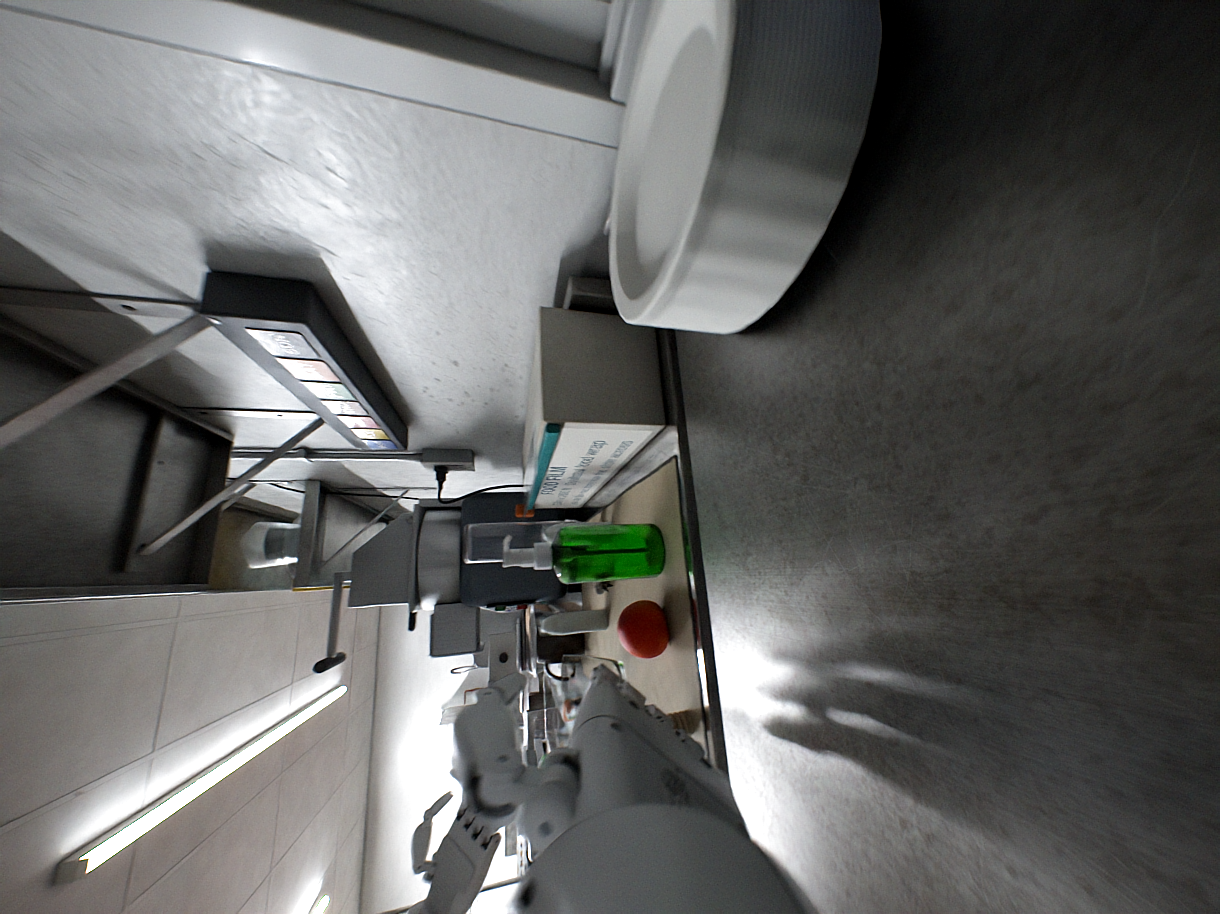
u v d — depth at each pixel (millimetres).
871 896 152
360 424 607
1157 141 84
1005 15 110
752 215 153
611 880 71
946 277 125
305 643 3114
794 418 191
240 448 808
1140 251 87
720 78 128
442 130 263
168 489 631
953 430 123
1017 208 108
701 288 179
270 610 2658
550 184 304
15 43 210
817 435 177
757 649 221
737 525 239
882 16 146
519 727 4864
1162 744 84
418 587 832
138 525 567
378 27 219
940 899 128
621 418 381
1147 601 86
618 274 251
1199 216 79
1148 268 86
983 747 116
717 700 317
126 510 561
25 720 1307
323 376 464
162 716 1821
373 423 607
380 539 883
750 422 226
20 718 1294
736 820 137
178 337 404
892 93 142
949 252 124
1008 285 110
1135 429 88
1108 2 91
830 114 138
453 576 848
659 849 74
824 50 132
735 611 242
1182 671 82
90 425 513
